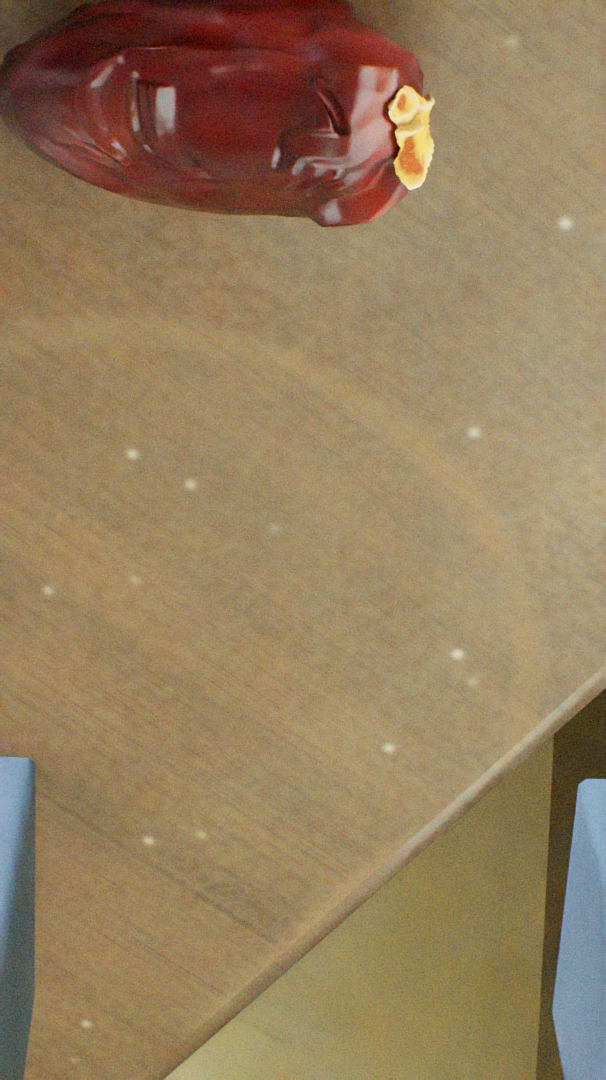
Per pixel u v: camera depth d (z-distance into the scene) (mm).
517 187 245
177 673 283
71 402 264
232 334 257
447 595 273
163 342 259
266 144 223
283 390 260
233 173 224
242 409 262
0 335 260
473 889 831
